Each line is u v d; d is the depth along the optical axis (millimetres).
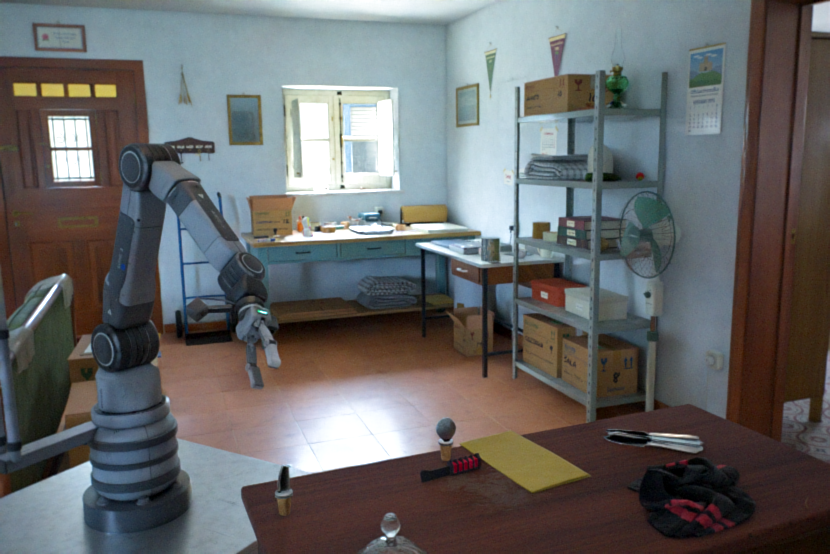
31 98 5302
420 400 4199
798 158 3225
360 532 1090
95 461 1375
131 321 1356
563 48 4547
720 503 1087
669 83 3646
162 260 5790
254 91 5831
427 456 1361
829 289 3654
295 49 5890
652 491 1141
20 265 5447
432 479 1261
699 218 3513
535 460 1330
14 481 2125
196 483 1562
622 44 3982
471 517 1130
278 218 5661
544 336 4271
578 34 4379
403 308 5835
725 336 3406
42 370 2734
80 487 1551
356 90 6334
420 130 6362
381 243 5554
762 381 3359
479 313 5453
